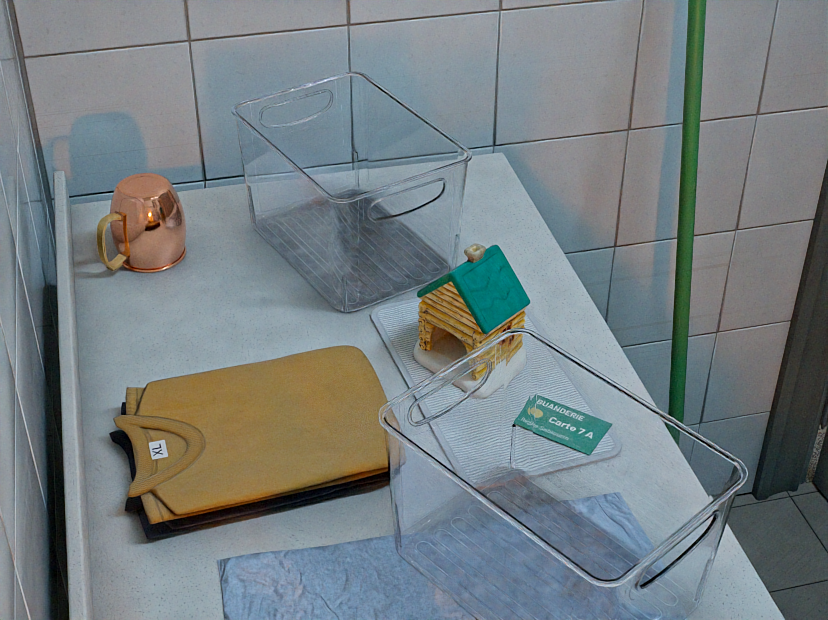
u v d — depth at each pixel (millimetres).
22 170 1381
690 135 1688
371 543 1128
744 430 2265
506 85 1728
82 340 1362
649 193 1898
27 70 1550
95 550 1121
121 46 1562
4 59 1349
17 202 1279
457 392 1291
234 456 1173
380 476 1172
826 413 2278
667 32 1741
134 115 1620
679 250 1765
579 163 1834
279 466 1157
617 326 2041
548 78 1738
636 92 1786
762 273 2050
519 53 1704
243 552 1120
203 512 1123
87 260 1483
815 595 2176
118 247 1453
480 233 1533
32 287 1302
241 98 1643
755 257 2026
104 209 1573
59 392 1443
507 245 1513
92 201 1678
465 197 1600
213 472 1155
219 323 1387
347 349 1287
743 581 1096
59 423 1385
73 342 1290
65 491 1110
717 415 2224
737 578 1099
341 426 1206
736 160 1901
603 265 1958
